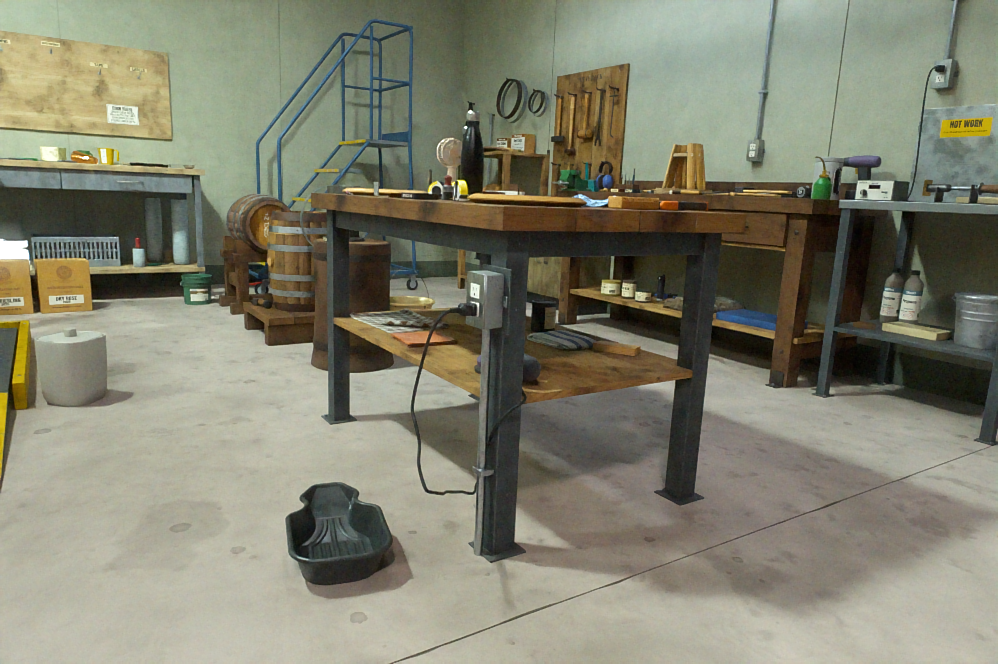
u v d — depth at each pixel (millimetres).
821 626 1384
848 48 3402
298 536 1602
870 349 3426
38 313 4144
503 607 1401
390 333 2097
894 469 2241
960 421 2790
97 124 4949
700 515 1851
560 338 2082
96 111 4930
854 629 1379
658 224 1621
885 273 3336
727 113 4025
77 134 4910
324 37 5708
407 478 2007
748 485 2063
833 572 1591
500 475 1558
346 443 2260
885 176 3301
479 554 1596
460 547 1630
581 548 1650
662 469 2157
